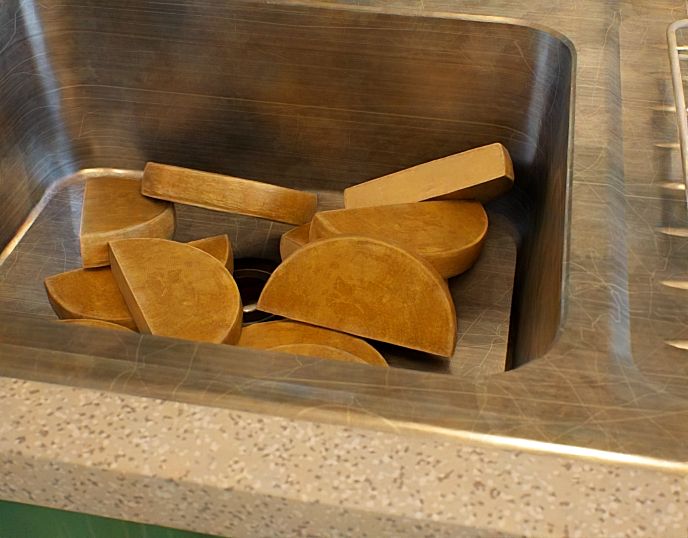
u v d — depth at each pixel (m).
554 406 0.414
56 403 0.419
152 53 0.779
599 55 0.663
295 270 0.654
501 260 0.760
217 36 0.759
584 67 0.649
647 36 0.699
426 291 0.645
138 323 0.650
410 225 0.701
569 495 0.381
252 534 0.404
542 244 0.627
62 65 0.794
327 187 0.825
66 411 0.415
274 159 0.818
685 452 0.393
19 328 0.452
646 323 0.464
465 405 0.415
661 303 0.475
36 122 0.801
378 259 0.646
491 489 0.383
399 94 0.760
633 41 0.693
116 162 0.852
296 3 0.732
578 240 0.503
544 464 0.393
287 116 0.791
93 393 0.423
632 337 0.456
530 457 0.396
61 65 0.794
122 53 0.785
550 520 0.372
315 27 0.739
